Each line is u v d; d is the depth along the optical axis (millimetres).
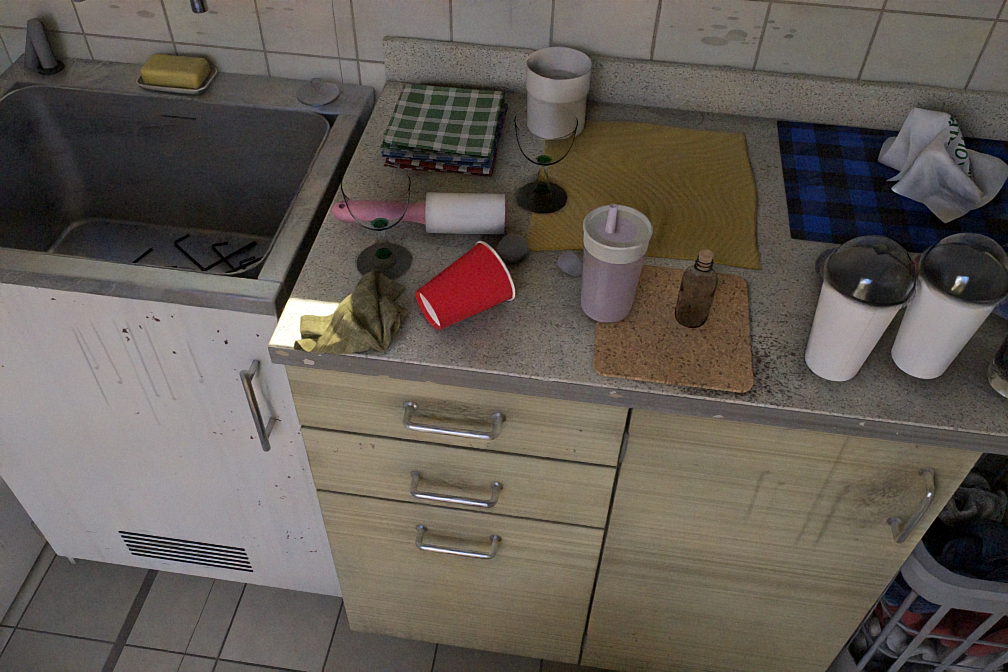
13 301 1164
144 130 1424
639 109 1342
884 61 1266
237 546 1584
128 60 1451
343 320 979
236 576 1675
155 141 1437
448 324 995
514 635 1507
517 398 1035
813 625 1331
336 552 1380
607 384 964
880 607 1529
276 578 1656
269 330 1131
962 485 1637
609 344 1000
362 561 1390
